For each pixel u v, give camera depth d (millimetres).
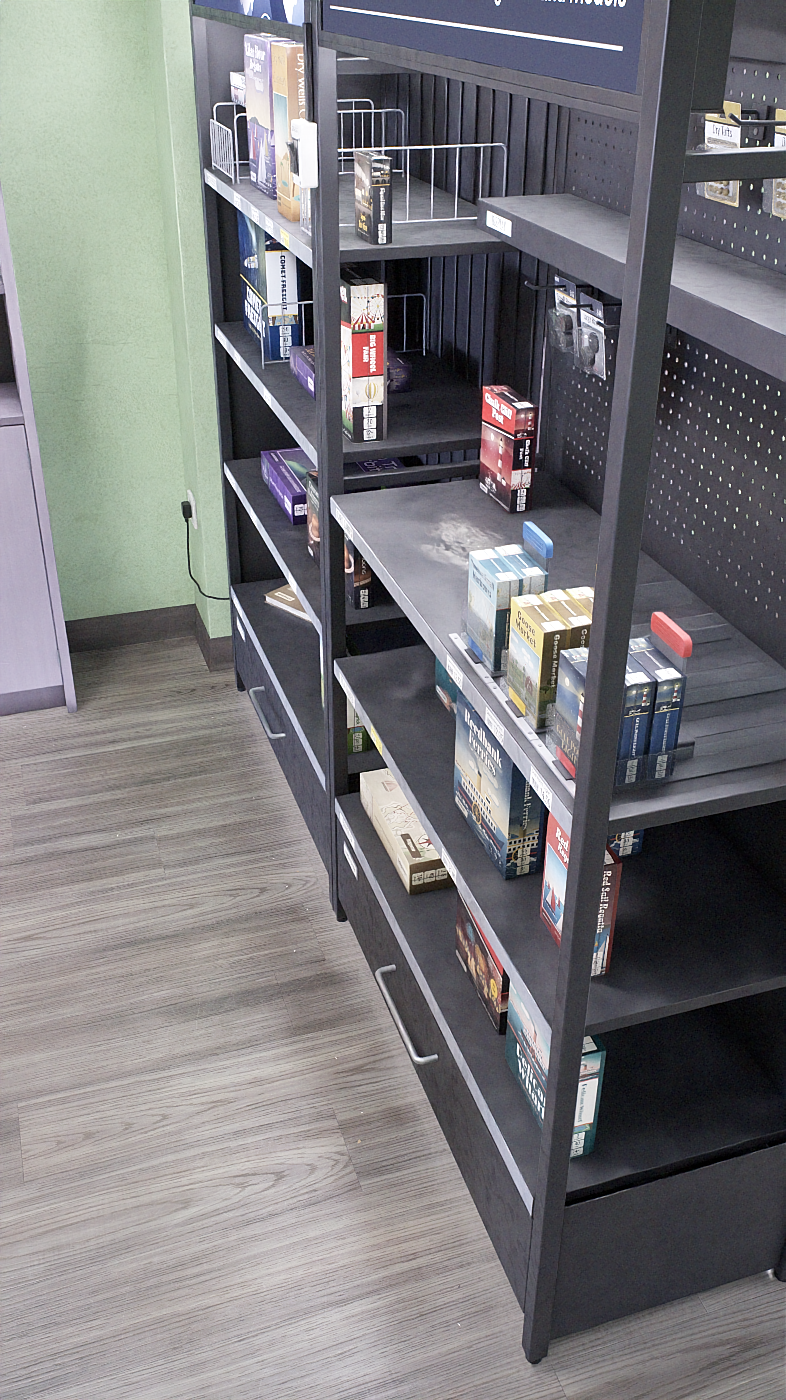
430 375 2584
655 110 968
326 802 2555
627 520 1141
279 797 3025
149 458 3440
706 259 1587
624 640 1209
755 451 1634
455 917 2157
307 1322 1868
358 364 2151
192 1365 1810
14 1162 2111
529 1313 1764
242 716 3344
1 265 2759
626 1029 1935
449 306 2607
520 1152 1736
